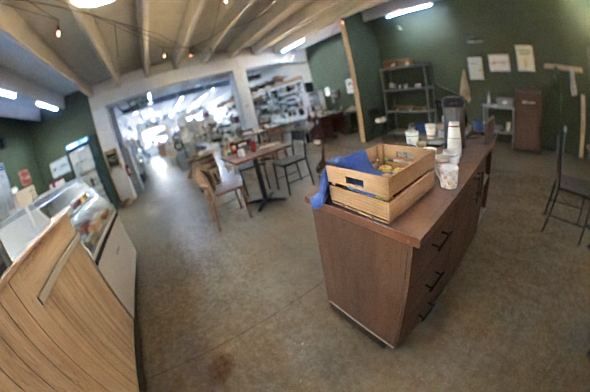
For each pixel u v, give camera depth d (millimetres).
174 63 4996
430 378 734
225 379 992
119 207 5002
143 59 3796
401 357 908
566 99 1749
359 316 1077
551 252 951
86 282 964
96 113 4312
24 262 478
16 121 2616
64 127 3864
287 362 1059
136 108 7442
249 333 1297
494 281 1064
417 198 796
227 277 1879
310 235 2229
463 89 3528
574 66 1322
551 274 814
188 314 1517
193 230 2889
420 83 4503
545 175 1825
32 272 510
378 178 683
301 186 3511
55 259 733
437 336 933
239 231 2615
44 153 3631
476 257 1320
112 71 3453
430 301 999
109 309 1089
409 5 3433
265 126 5501
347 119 6438
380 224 731
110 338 902
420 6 3528
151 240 2852
